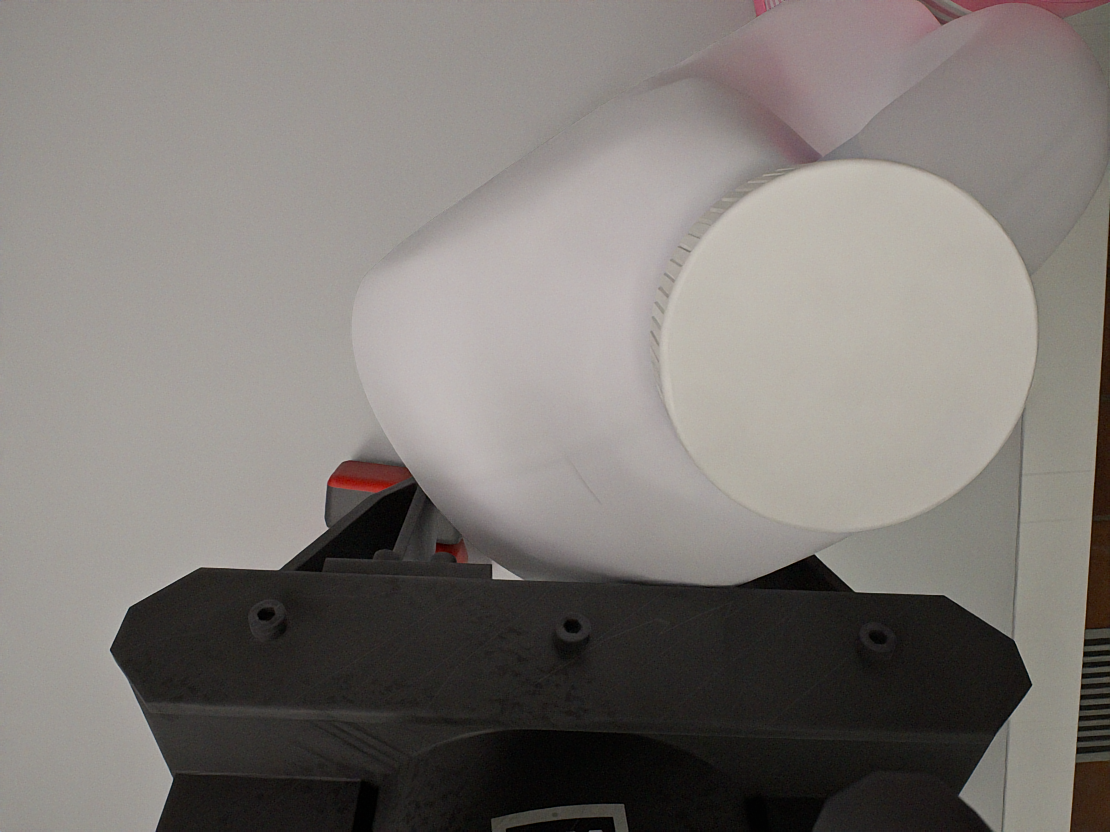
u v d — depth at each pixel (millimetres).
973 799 403
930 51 177
